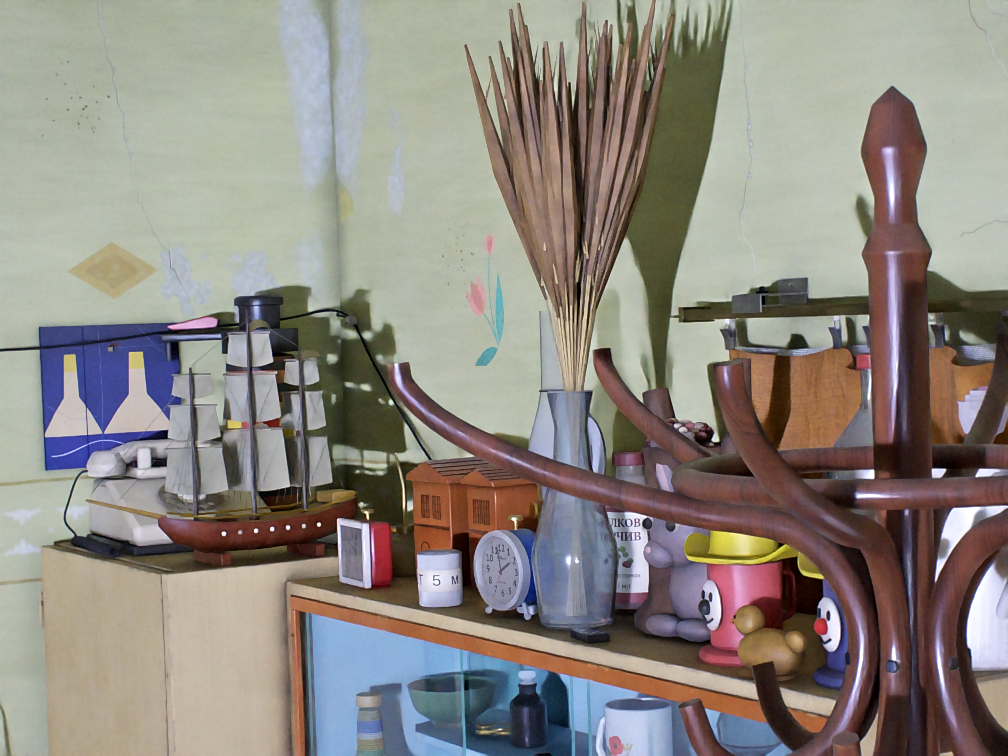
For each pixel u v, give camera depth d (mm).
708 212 2232
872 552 982
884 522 1034
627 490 1026
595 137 1935
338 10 2973
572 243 1936
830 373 1991
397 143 2837
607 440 2422
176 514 2421
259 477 2466
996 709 1627
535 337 2549
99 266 2801
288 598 2405
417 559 2157
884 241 1025
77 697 2613
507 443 1026
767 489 847
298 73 2971
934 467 1148
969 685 1040
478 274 2663
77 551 2626
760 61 2143
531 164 1924
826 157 2059
